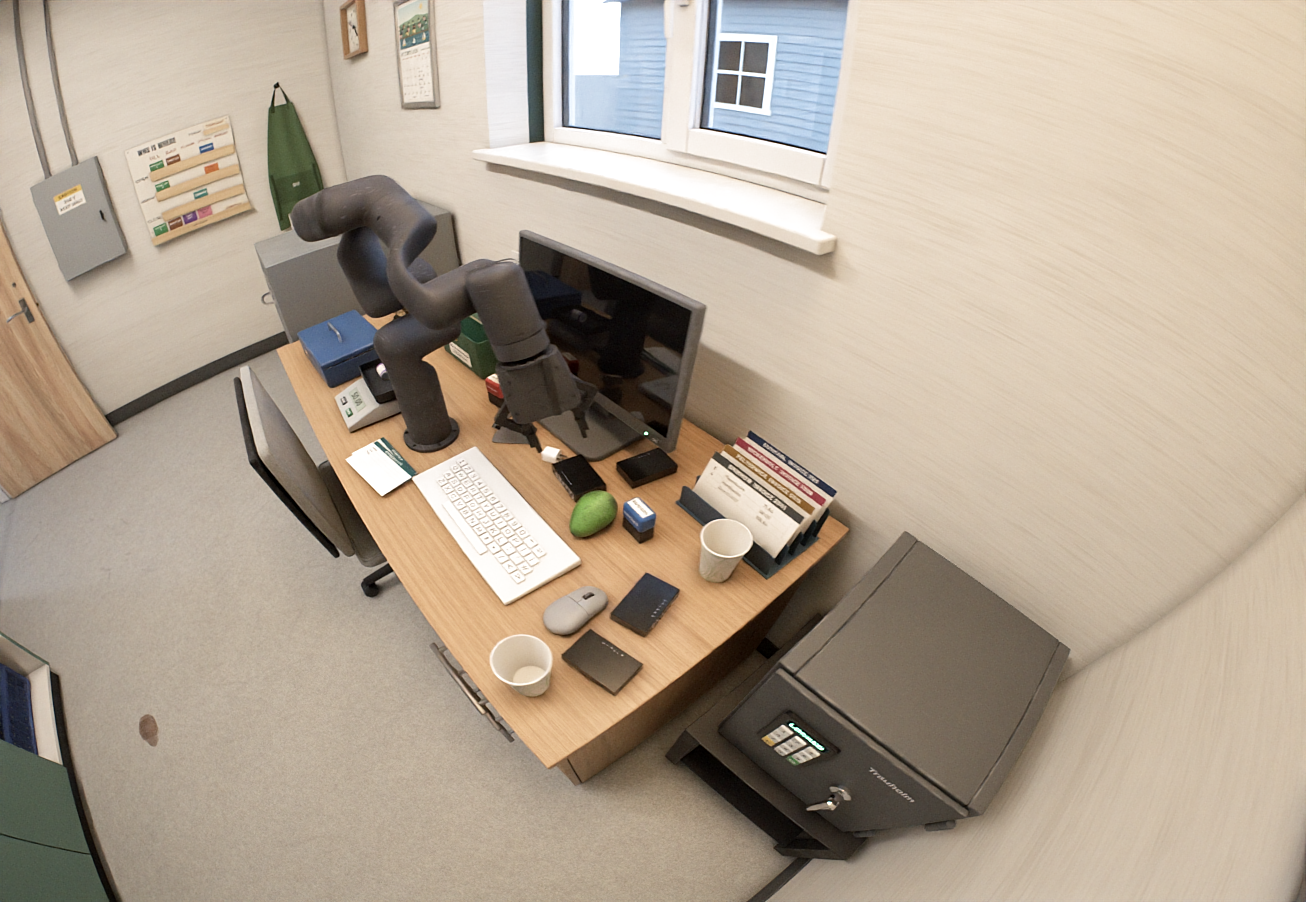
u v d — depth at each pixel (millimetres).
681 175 934
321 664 1343
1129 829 224
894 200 578
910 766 490
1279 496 285
